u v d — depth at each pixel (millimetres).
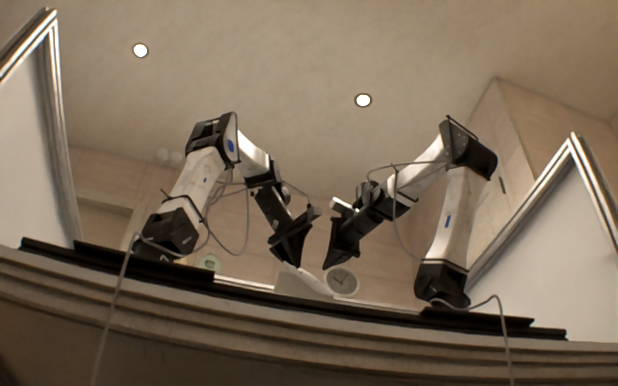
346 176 2716
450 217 855
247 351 567
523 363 652
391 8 1959
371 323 626
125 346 699
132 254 598
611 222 934
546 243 1235
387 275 2627
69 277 555
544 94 2218
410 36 2054
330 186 2780
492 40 2029
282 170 2703
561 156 1189
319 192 2820
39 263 551
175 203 789
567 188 1184
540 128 1984
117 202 2440
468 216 850
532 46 2026
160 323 561
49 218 1306
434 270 817
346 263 2609
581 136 1133
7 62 784
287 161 2652
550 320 1134
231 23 2045
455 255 825
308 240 2644
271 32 2076
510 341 655
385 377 616
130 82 2287
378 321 644
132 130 2522
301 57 2168
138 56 2168
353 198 2845
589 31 1921
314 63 2189
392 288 2576
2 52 799
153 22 2038
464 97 2277
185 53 2164
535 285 1242
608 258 966
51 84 1054
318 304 640
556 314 1115
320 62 2183
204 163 887
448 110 2343
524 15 1914
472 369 621
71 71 2231
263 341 592
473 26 1987
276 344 594
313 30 2061
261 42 2115
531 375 633
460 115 2360
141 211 2448
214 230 2519
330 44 2110
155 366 750
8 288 523
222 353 585
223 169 937
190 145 958
